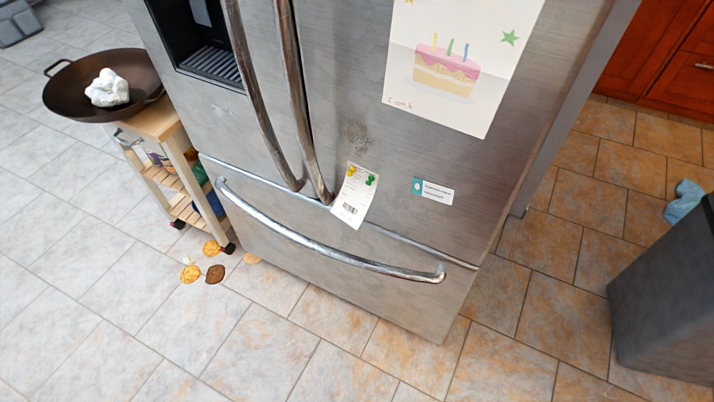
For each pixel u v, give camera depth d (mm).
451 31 539
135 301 1639
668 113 2324
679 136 2198
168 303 1631
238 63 648
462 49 550
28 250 1806
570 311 1578
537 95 548
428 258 1003
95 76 1268
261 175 1105
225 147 1086
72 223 1897
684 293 1168
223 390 1418
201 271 1721
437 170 752
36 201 1988
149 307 1621
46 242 1831
